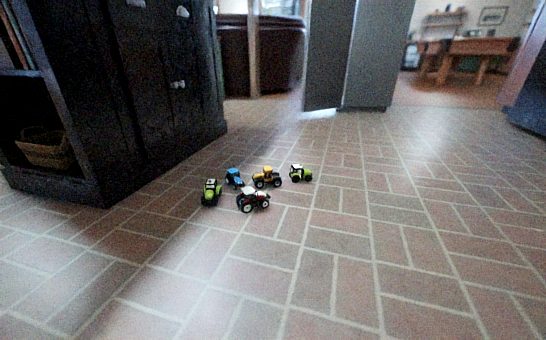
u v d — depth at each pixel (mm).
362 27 2233
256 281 675
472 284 664
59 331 555
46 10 708
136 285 664
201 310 599
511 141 1726
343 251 775
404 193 1094
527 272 699
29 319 580
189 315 588
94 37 852
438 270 707
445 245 798
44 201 1044
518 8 6796
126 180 1054
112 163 991
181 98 1325
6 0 723
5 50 832
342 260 742
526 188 1130
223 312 594
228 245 801
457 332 550
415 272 700
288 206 1004
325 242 813
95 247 795
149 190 1125
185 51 1313
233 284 666
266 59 3401
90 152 895
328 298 627
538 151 1551
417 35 7394
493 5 6917
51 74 753
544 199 1045
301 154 1518
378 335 545
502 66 6925
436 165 1364
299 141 1742
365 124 2149
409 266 720
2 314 592
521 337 540
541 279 677
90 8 824
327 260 742
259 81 3329
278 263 732
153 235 847
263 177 1133
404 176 1244
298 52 3880
